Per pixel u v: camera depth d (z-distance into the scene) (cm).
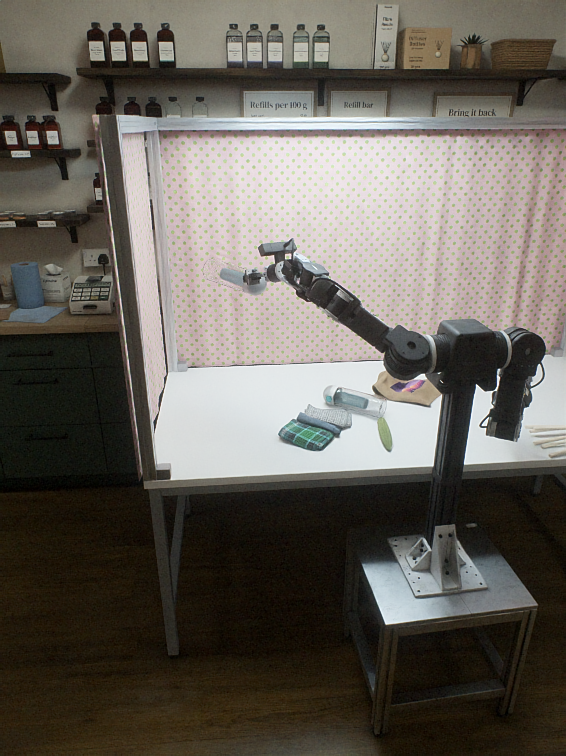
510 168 223.4
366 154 216.9
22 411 267.7
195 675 193.1
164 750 170.1
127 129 140.7
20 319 256.3
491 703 183.5
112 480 294.8
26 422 270.2
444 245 233.8
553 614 216.6
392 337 141.1
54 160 270.4
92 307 261.4
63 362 259.4
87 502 281.3
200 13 250.9
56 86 258.0
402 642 205.2
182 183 214.5
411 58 248.7
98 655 200.5
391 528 190.1
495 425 151.8
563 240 237.3
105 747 170.9
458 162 220.7
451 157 219.8
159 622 213.6
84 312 262.4
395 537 184.5
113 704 183.5
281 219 223.2
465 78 261.3
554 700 184.4
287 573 236.7
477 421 200.0
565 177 227.1
